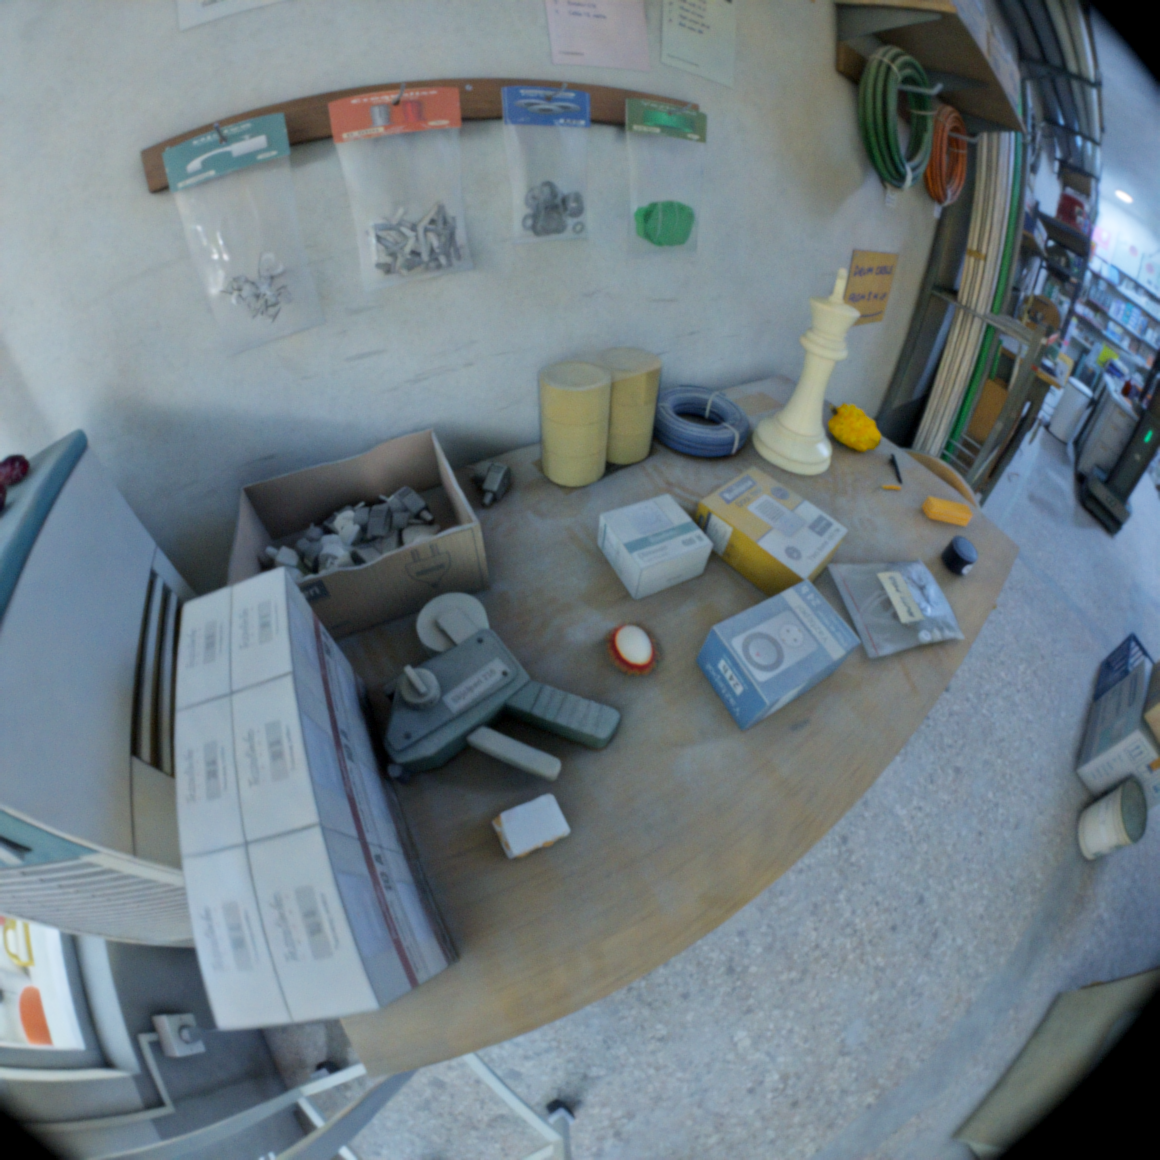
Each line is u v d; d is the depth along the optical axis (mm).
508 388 617
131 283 298
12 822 109
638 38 324
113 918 265
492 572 499
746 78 394
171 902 276
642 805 315
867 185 610
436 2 237
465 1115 415
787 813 291
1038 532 1464
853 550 490
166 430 415
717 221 564
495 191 423
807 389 556
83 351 304
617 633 414
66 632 219
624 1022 584
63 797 151
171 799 266
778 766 322
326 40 230
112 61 128
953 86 329
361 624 440
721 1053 487
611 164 448
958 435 1297
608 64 345
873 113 411
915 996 430
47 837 131
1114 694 641
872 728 329
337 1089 430
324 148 314
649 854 286
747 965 638
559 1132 318
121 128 187
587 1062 518
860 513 537
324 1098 403
